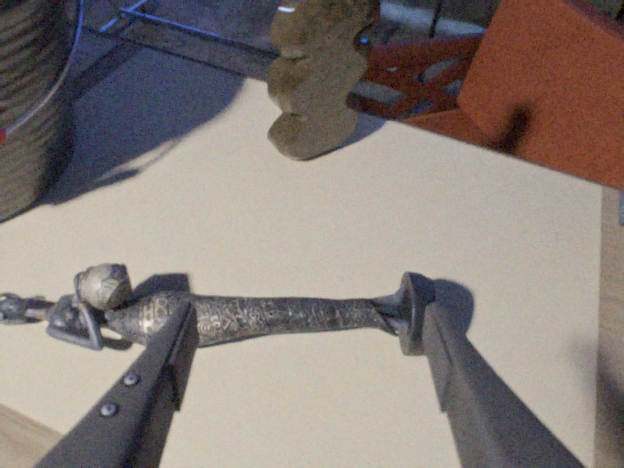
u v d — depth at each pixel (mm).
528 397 481
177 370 121
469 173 687
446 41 1529
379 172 673
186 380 130
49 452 94
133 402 105
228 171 651
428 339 137
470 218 631
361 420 454
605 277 588
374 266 570
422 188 660
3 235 556
